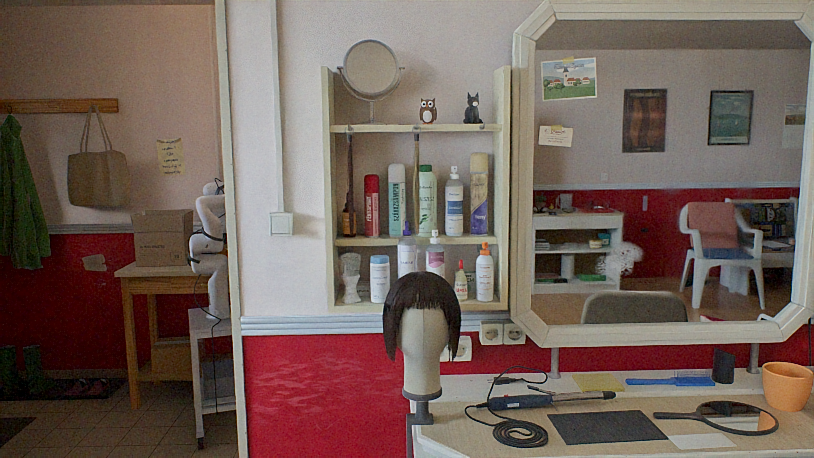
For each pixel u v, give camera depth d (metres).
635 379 1.832
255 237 1.862
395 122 1.826
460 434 1.572
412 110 1.823
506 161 1.683
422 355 1.546
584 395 1.699
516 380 1.848
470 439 1.546
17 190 3.623
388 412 1.956
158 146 3.746
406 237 1.727
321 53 1.791
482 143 1.844
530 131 1.730
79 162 3.634
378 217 1.803
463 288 1.747
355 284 1.753
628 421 1.620
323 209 1.856
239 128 1.814
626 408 1.707
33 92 3.677
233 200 1.835
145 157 3.754
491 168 1.856
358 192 1.852
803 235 1.803
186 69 3.688
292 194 1.847
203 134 3.746
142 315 3.895
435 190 1.795
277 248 1.869
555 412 1.687
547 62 1.720
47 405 3.612
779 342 1.967
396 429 1.966
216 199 3.113
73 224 3.790
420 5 1.781
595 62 1.725
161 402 3.643
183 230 3.517
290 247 1.870
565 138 1.752
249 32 1.775
